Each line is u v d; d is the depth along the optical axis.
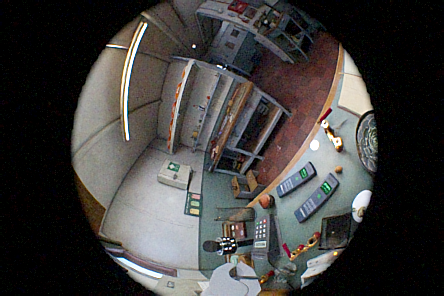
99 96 0.222
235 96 1.492
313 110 0.869
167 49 0.815
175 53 1.083
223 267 0.085
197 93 1.506
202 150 2.181
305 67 0.924
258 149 1.609
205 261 0.598
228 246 0.255
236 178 1.641
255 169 1.881
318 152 0.209
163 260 0.421
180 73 1.256
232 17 0.678
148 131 1.414
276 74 1.782
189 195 1.222
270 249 0.189
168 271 0.310
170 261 0.450
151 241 0.524
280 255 0.171
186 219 0.948
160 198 0.987
